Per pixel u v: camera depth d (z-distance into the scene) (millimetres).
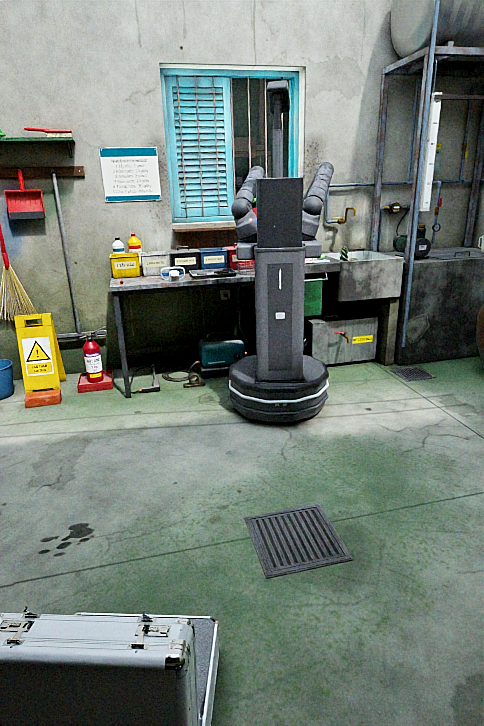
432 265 3212
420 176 2948
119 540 1803
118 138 3031
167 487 2116
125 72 2915
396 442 2423
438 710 1187
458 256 3363
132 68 2917
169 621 919
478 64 3254
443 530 1800
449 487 2052
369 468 2208
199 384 3190
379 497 2002
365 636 1388
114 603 1527
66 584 1608
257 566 1658
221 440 2497
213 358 3274
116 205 3165
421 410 2755
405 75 3314
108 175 3086
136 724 863
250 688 1254
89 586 1596
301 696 1230
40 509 1996
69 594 1567
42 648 861
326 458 2301
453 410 2742
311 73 3166
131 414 2823
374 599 1510
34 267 3179
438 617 1441
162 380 3315
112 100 2950
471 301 3387
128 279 2976
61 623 921
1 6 2666
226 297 3526
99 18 2791
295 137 3408
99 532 1849
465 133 3531
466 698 1212
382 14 3143
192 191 3426
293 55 3103
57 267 3213
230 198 3489
